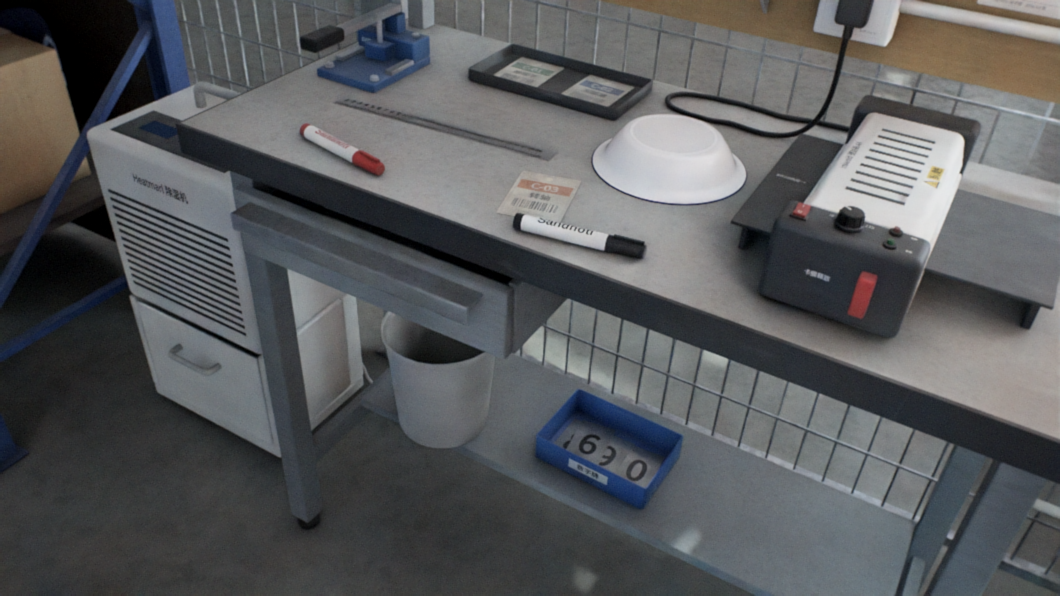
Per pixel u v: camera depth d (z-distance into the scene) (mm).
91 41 1838
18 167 1639
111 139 1437
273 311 1263
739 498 1398
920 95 3234
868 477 1714
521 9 3815
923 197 829
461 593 1470
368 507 1606
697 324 828
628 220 947
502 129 1111
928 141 925
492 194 980
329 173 1003
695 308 825
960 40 1013
